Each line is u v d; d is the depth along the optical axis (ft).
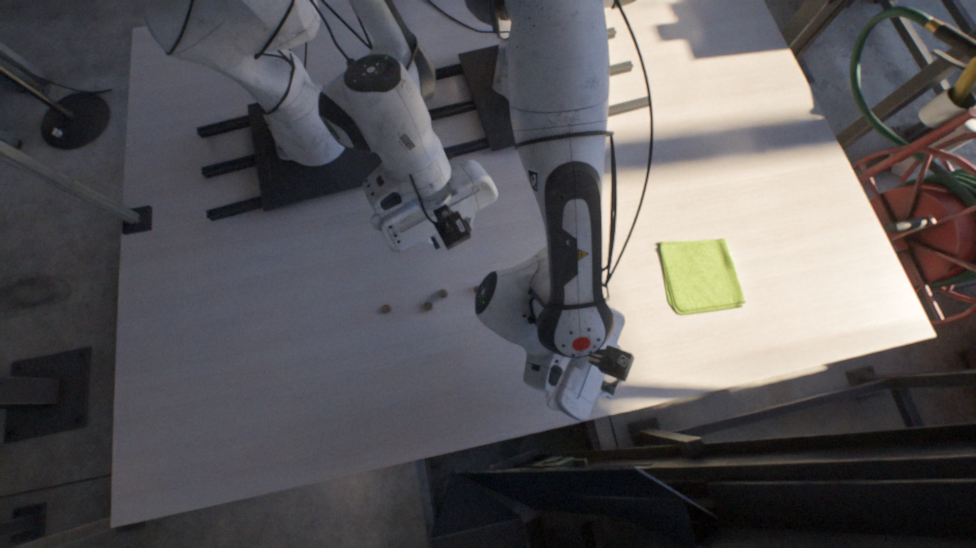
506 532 4.384
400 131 1.686
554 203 1.448
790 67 3.556
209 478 2.583
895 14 3.408
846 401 5.519
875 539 2.414
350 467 2.614
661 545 3.546
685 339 2.871
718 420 4.951
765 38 3.644
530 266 1.960
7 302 5.762
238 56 2.196
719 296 2.947
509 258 3.025
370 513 5.074
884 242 3.098
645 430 5.277
